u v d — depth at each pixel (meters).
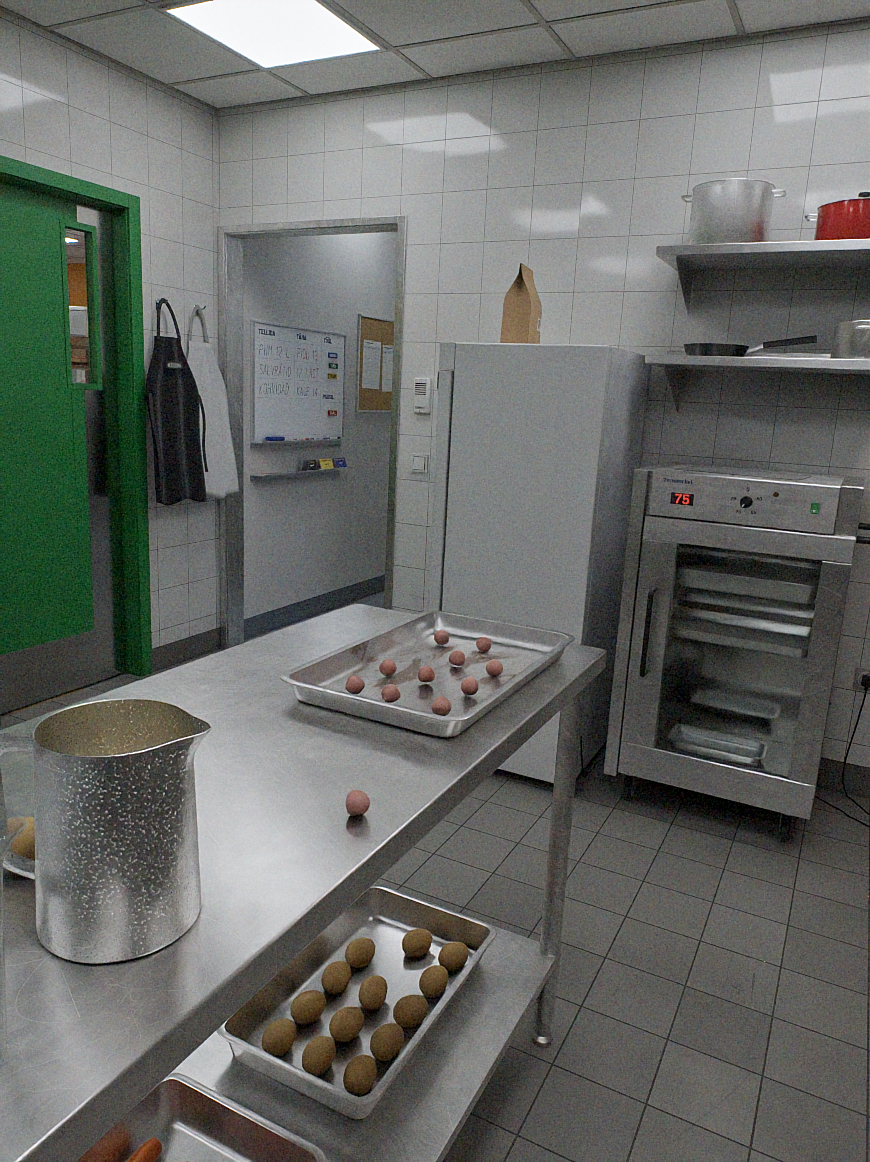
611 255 3.160
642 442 3.185
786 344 2.787
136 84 3.454
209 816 0.936
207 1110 1.296
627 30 2.837
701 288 3.033
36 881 0.706
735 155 2.908
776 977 2.069
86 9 2.885
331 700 1.251
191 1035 0.648
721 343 3.034
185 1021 0.639
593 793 2.997
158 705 0.776
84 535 3.649
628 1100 1.681
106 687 3.789
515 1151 1.554
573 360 2.672
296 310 4.596
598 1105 1.665
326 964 1.700
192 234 3.844
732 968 2.094
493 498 2.885
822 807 2.978
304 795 0.996
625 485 3.050
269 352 4.421
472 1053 1.490
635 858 2.581
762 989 2.024
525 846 2.618
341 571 5.385
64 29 3.060
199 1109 1.303
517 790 2.991
